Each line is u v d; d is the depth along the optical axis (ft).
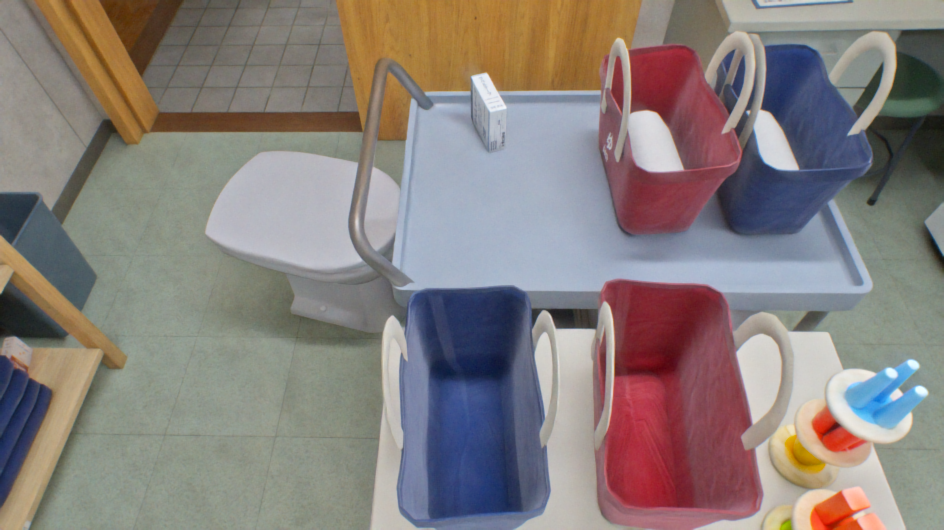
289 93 8.055
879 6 4.598
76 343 5.855
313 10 9.241
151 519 4.858
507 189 3.192
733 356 2.075
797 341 2.716
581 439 2.478
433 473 2.384
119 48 7.031
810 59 2.956
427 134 3.468
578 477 2.388
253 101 7.977
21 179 6.199
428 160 3.341
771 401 2.551
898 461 4.953
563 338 2.760
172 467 5.103
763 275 2.816
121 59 7.070
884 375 1.829
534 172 3.261
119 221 6.781
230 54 8.621
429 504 2.300
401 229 2.956
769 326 1.874
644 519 2.002
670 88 3.135
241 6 9.367
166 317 6.000
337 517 4.821
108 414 5.406
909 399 1.814
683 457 2.384
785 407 1.740
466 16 6.031
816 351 2.683
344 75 8.253
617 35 6.155
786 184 2.550
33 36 6.360
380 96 3.086
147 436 5.273
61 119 6.780
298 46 8.690
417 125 3.507
